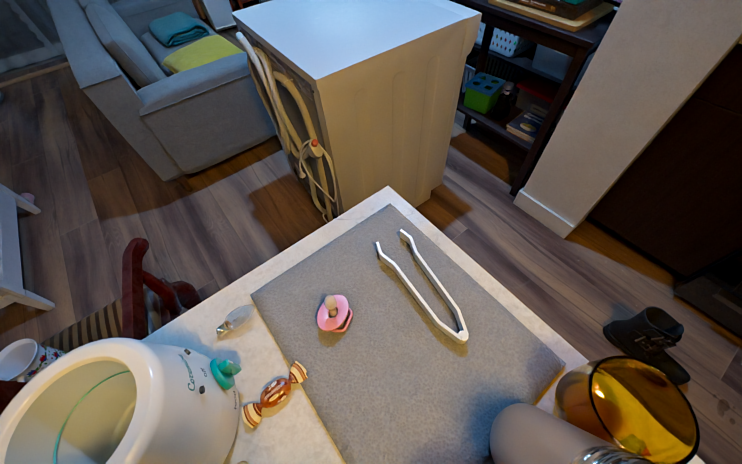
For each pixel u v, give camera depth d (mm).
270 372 343
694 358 1156
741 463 974
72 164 1975
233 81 1496
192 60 1594
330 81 823
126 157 1992
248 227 1613
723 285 1105
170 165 1568
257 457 298
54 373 231
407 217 462
